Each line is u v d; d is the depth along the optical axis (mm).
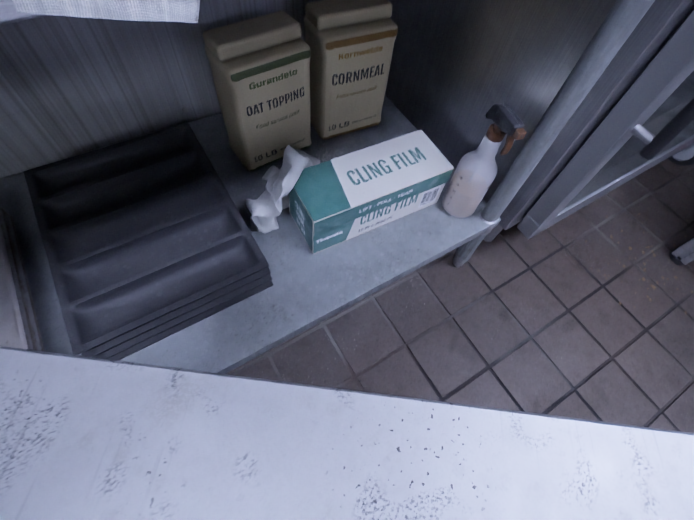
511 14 742
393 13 1028
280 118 835
